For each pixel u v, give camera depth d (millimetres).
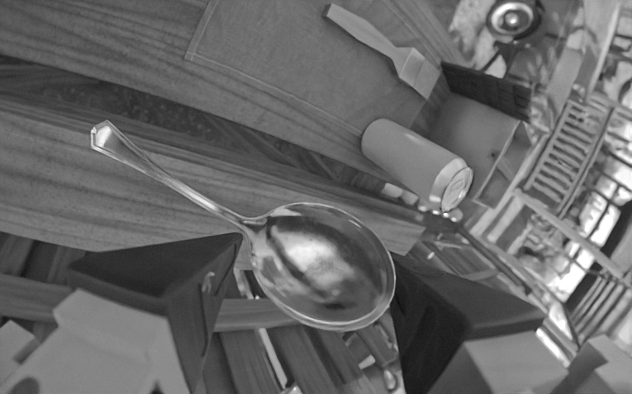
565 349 1406
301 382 426
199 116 895
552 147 2842
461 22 1151
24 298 223
